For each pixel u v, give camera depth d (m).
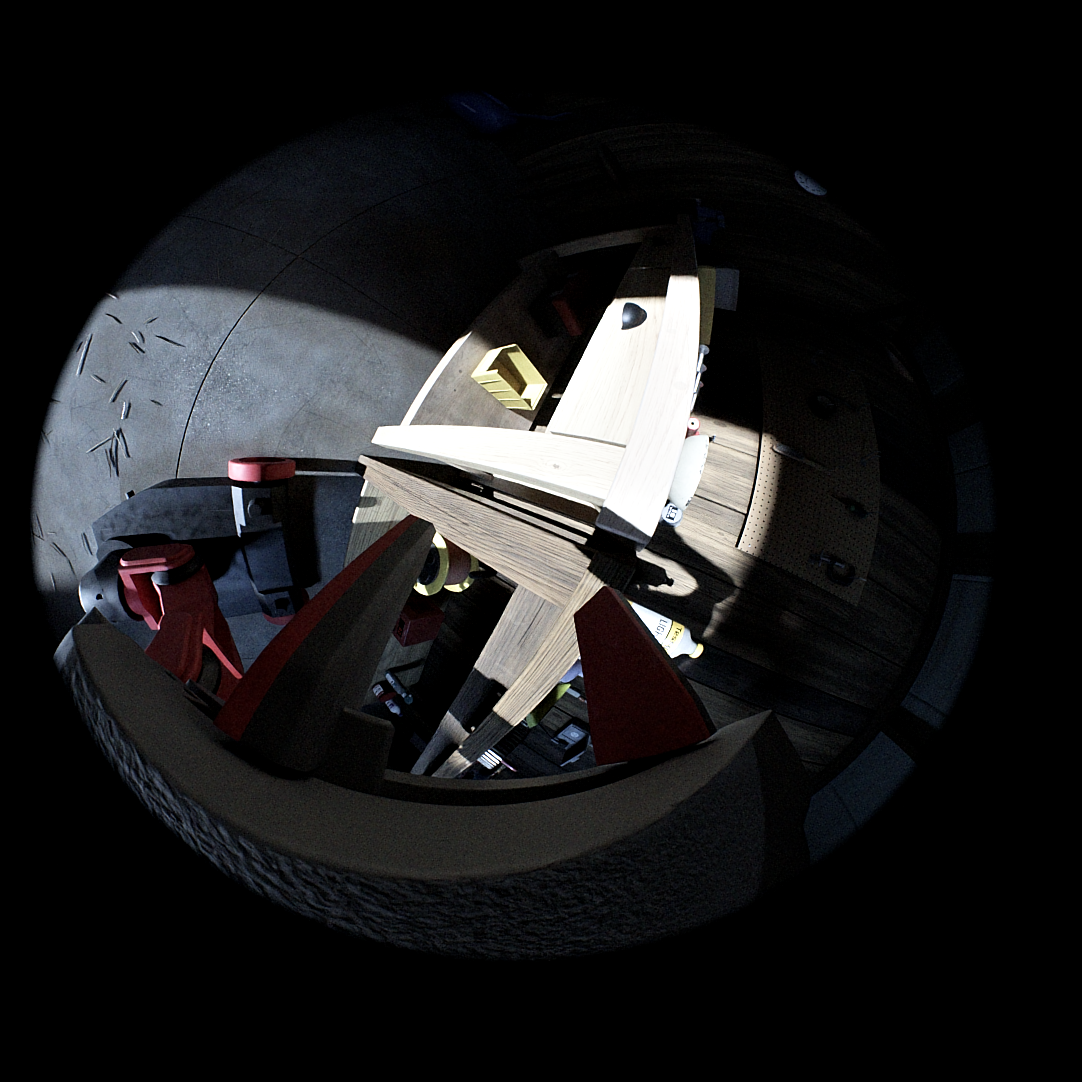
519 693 0.182
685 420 0.142
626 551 0.702
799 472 0.348
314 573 0.638
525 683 0.181
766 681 0.306
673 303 0.138
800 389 0.299
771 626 0.362
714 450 0.556
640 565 0.667
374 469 0.518
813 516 0.312
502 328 0.559
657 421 0.156
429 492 0.346
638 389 0.218
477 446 0.332
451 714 0.273
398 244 0.233
